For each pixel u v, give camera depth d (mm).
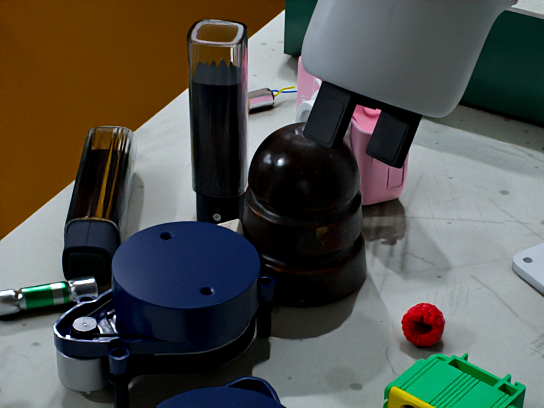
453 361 672
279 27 1006
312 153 719
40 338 724
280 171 719
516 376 708
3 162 1811
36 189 1800
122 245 693
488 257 788
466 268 780
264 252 746
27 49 1686
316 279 741
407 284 767
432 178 852
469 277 773
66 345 667
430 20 548
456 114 913
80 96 1688
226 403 602
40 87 1707
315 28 554
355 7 544
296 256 734
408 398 648
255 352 719
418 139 888
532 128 901
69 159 1747
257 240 741
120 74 1653
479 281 770
